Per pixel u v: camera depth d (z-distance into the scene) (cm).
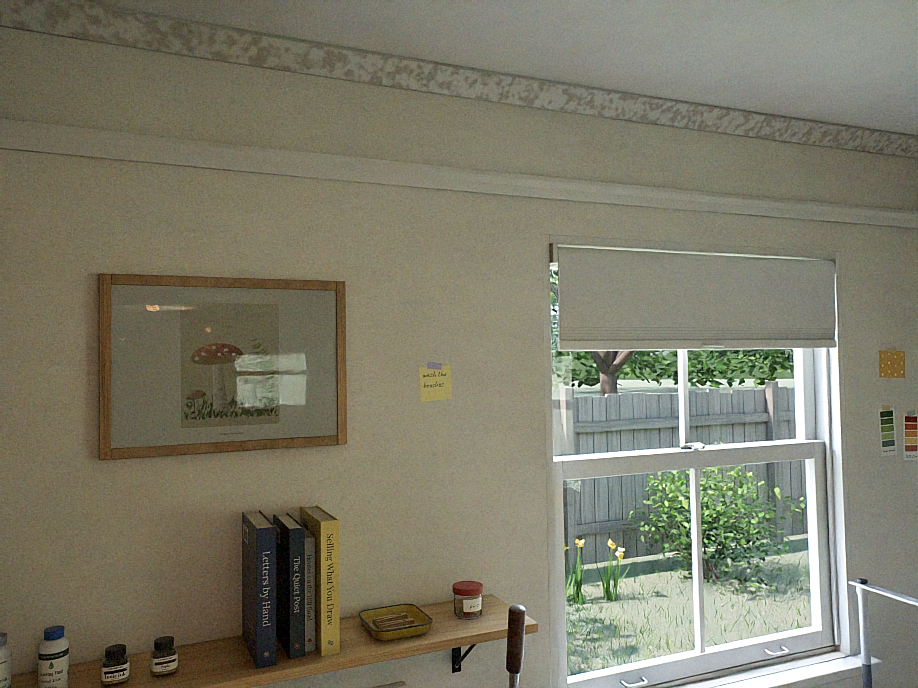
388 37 150.7
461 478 168.0
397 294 163.1
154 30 141.6
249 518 142.1
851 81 180.7
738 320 201.4
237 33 146.3
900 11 145.2
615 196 186.3
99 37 139.7
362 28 146.6
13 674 132.3
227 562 147.0
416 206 165.6
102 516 138.4
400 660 160.9
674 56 162.9
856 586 203.3
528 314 176.4
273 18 142.1
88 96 139.7
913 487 228.6
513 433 173.8
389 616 152.0
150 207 143.3
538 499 175.9
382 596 159.7
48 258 136.1
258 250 151.2
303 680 152.4
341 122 159.1
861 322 222.0
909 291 230.7
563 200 181.3
